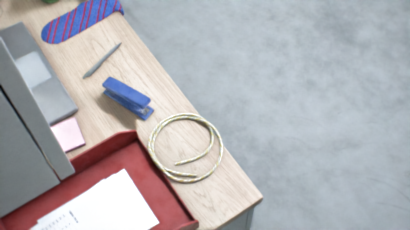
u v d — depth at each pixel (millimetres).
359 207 1838
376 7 2320
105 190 1086
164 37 2262
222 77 2144
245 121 2032
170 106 1201
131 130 1120
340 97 2078
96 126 1178
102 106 1206
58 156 523
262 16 2310
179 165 1122
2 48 377
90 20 1338
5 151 465
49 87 1217
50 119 1171
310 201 1854
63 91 1210
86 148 1149
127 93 1159
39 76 1234
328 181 1892
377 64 2158
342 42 2222
